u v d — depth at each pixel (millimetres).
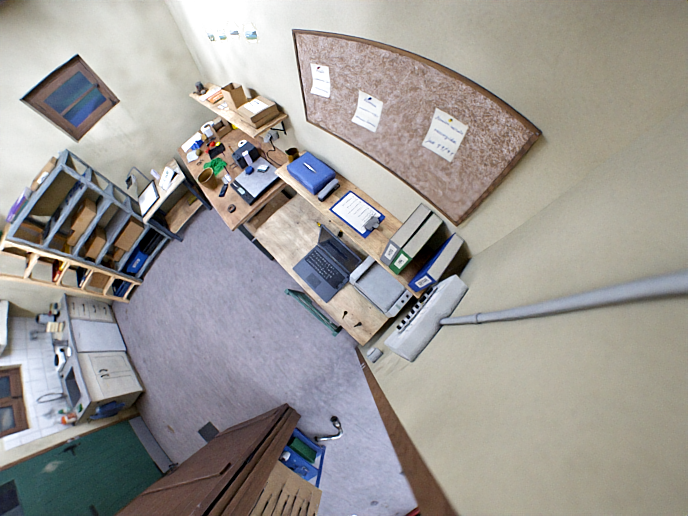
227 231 2324
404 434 281
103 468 663
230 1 405
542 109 237
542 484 58
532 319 233
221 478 515
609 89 111
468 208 658
